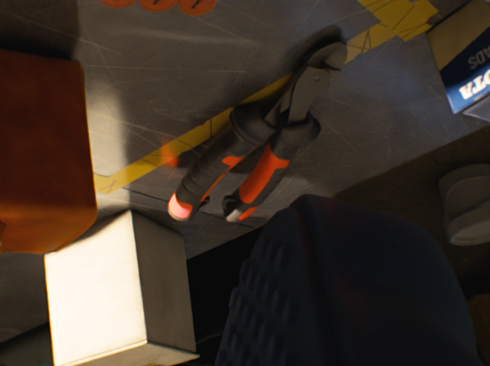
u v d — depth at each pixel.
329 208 0.072
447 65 0.417
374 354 0.054
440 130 0.552
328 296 0.063
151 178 0.541
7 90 0.356
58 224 0.350
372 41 0.431
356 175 0.599
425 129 0.546
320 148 0.544
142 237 0.580
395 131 0.541
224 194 0.588
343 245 0.068
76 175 0.352
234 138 0.472
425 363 0.055
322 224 0.070
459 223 3.185
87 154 0.361
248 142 0.465
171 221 0.619
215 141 0.490
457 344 0.060
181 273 0.621
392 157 0.580
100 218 0.589
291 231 0.075
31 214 0.335
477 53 0.402
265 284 0.076
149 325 0.548
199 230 0.647
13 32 0.370
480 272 4.929
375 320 0.058
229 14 0.386
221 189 0.579
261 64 0.433
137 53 0.403
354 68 0.454
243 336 0.083
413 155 0.583
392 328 0.058
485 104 0.405
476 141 3.059
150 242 0.589
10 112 0.351
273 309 0.071
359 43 0.430
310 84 0.439
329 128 0.519
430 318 0.063
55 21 0.368
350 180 0.606
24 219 0.337
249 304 0.082
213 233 0.660
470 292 4.981
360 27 0.417
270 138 0.497
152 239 0.594
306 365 0.059
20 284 0.692
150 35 0.391
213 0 0.372
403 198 3.492
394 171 3.191
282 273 0.073
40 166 0.345
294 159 0.553
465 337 0.069
